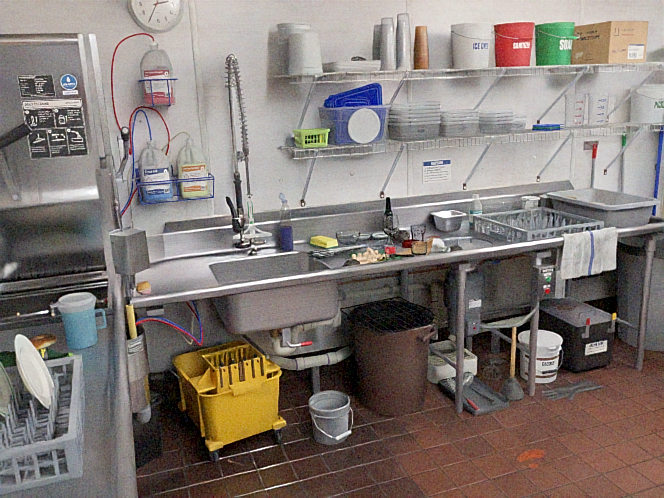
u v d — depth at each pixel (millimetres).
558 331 3673
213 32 3111
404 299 3529
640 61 3640
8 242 2838
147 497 2664
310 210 3485
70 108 2215
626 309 3942
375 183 3613
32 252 2883
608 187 4218
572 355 3582
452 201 3747
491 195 3844
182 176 3073
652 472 2689
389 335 3027
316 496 2623
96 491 1337
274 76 3183
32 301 2933
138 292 2638
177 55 3078
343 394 3105
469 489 2627
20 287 2840
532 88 3828
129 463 1325
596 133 4077
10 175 2165
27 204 2239
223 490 2689
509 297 4147
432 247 3158
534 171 3978
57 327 2326
